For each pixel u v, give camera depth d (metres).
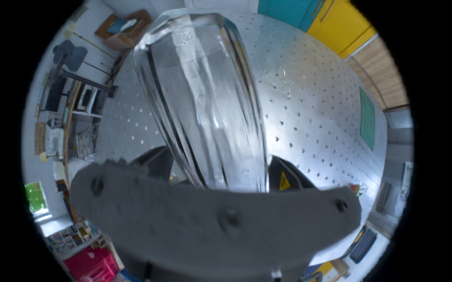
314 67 0.315
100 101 1.360
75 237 0.733
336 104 0.309
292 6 0.273
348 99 0.297
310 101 0.325
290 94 0.333
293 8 0.286
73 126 1.050
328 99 0.314
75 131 1.123
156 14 0.959
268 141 0.345
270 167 0.100
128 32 0.928
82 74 0.851
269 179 0.098
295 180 0.061
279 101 0.338
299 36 0.312
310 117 0.327
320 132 0.324
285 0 0.250
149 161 0.064
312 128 0.327
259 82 0.354
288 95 0.344
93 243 1.199
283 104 0.337
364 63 0.247
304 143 0.332
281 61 0.331
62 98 0.624
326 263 0.677
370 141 0.275
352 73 0.278
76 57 0.445
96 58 0.959
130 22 0.778
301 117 0.331
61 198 0.733
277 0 0.280
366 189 0.281
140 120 0.386
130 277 0.956
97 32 0.560
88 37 0.489
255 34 0.335
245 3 0.405
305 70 0.321
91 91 0.944
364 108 0.276
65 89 0.621
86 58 0.749
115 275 1.316
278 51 0.330
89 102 1.017
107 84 1.426
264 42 0.333
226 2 0.432
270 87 0.339
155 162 0.071
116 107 0.400
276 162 0.090
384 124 0.232
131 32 0.936
